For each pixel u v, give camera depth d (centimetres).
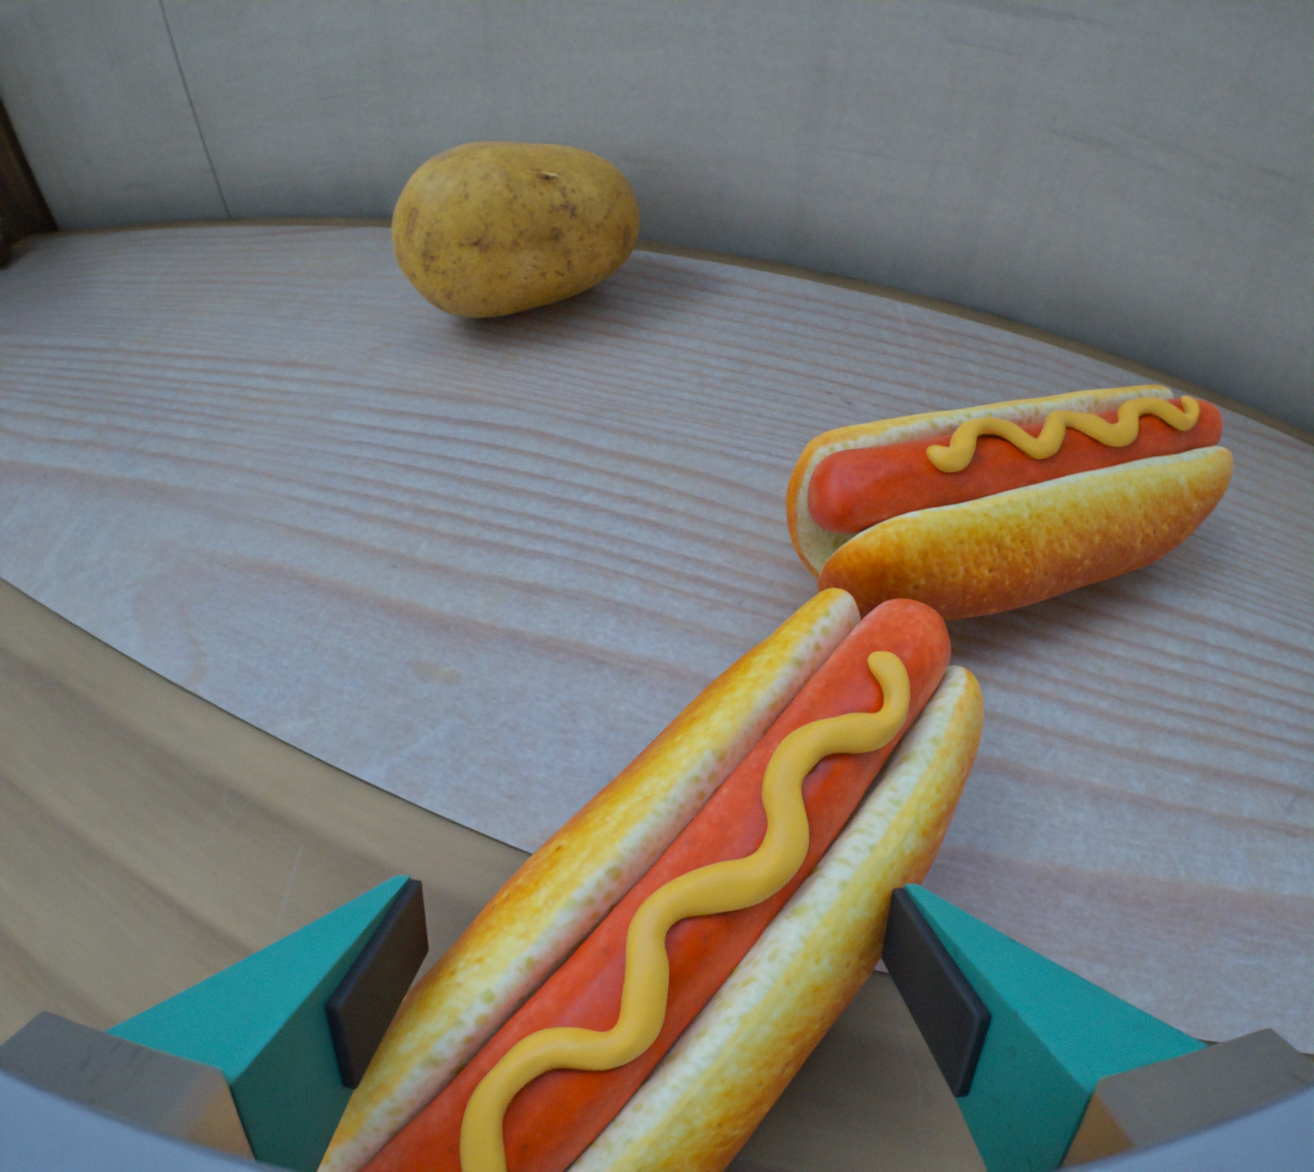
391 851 13.7
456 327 26.3
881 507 13.6
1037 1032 5.4
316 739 15.2
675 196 30.6
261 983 6.2
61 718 15.4
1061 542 14.1
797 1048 8.4
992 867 13.1
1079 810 13.8
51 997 10.9
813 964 8.5
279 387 24.2
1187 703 15.3
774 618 17.2
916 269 29.1
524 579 18.1
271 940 12.3
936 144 24.1
